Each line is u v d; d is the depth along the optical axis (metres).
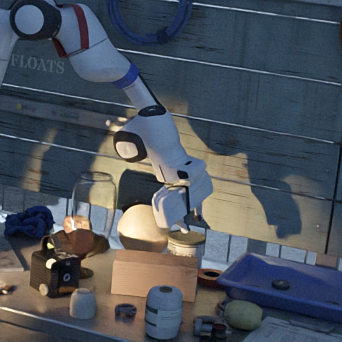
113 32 2.696
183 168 2.372
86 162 2.812
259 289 2.374
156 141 2.367
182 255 2.565
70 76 2.774
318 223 2.584
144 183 2.755
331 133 2.521
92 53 2.363
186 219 2.728
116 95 2.731
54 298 2.325
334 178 2.544
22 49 2.815
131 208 2.629
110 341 2.156
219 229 2.697
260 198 2.632
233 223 2.677
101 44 2.371
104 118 2.751
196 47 2.613
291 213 2.607
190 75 2.635
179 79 2.650
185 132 2.677
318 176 2.559
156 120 2.354
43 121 2.839
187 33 2.615
